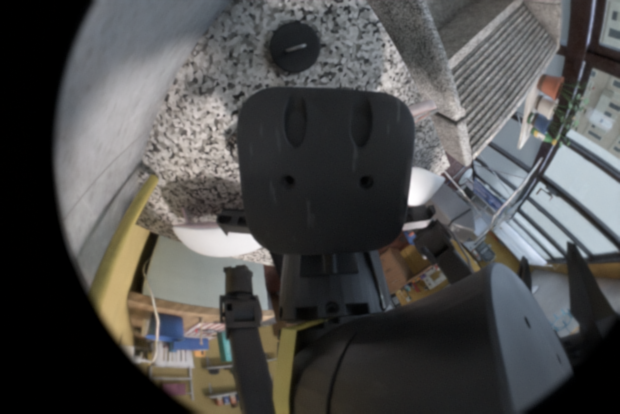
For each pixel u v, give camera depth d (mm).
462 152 449
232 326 167
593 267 779
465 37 454
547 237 1566
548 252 1790
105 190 59
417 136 281
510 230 2504
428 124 277
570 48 392
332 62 167
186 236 145
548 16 365
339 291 63
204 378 722
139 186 128
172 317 293
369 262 85
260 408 74
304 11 128
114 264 50
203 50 108
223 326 498
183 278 402
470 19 489
